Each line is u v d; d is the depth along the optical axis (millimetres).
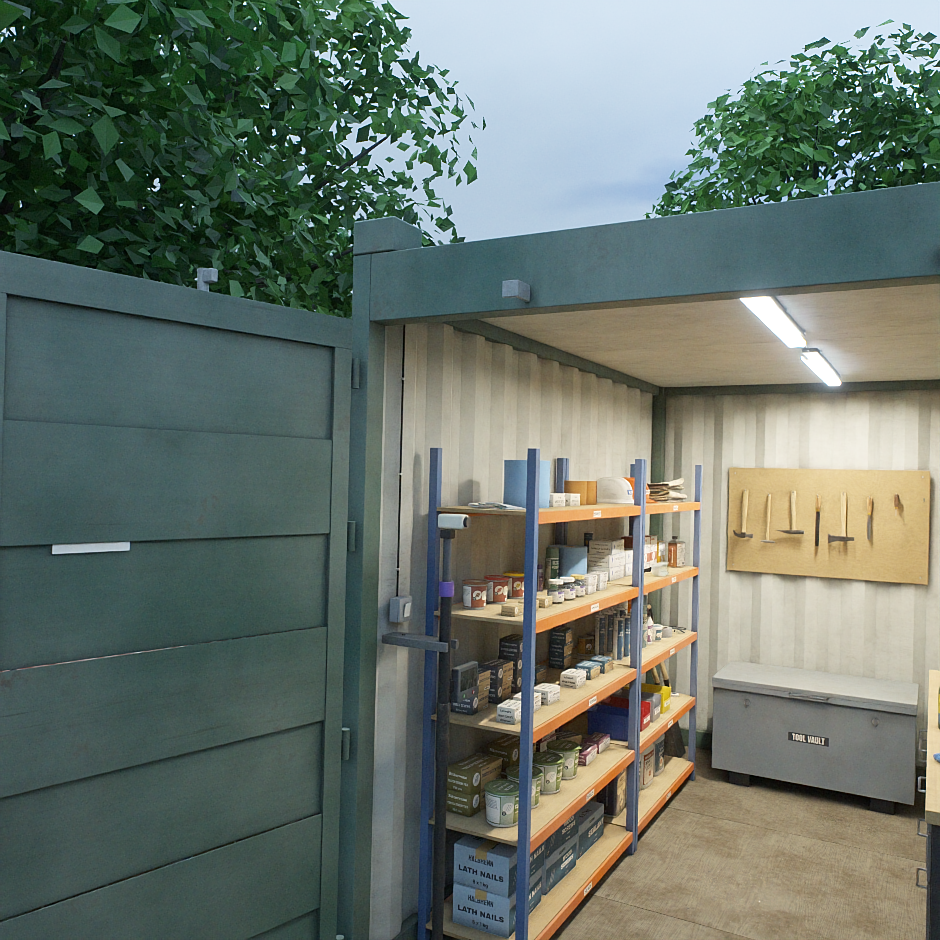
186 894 2413
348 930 2873
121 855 2285
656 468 5992
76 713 2180
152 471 2320
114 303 2232
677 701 5100
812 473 5529
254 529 2559
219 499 2471
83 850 2210
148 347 2318
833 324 3508
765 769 5061
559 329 3791
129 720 2283
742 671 5374
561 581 3540
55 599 2149
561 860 3627
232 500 2502
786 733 5007
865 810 4811
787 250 2227
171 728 2372
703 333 3798
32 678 2100
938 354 4223
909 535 5251
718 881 3908
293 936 2701
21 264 2063
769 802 4893
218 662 2477
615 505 4093
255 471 2558
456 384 3551
